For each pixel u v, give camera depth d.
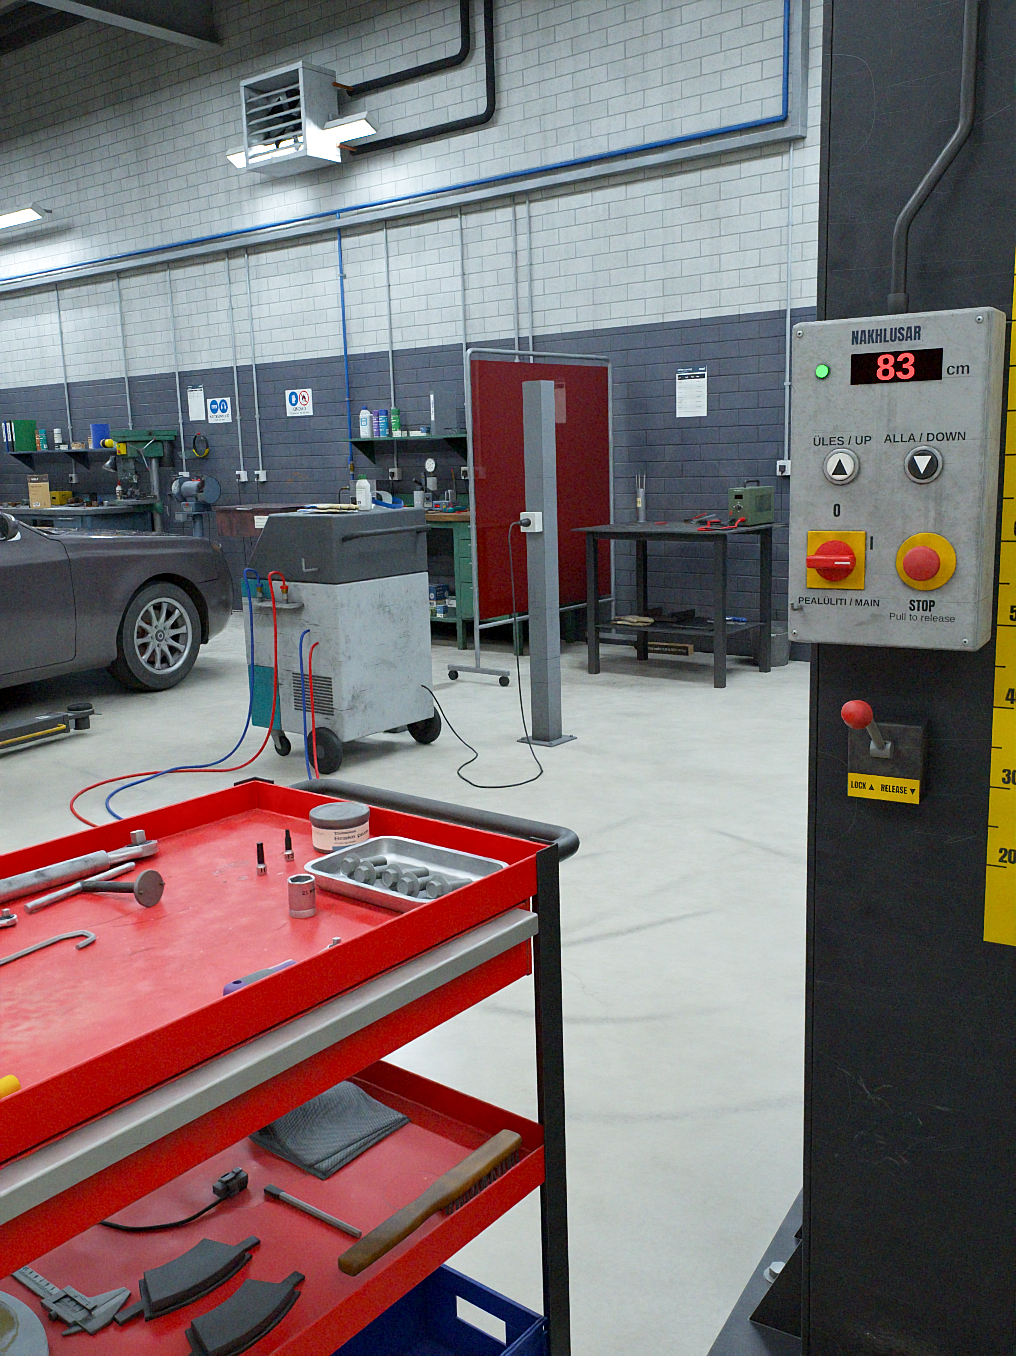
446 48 8.215
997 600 1.452
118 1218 1.324
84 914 1.279
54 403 11.816
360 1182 1.372
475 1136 1.455
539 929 1.313
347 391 9.260
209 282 10.110
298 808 1.583
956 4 1.366
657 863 3.896
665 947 3.249
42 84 11.083
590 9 7.491
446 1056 2.706
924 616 1.401
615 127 7.514
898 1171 1.645
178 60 9.896
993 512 1.411
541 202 7.940
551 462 5.313
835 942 1.633
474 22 8.039
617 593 8.068
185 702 6.689
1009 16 1.342
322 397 9.502
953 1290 1.635
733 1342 1.803
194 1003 1.063
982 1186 1.589
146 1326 1.160
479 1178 1.334
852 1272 1.707
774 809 4.423
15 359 12.112
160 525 10.708
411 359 8.863
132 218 10.600
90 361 11.334
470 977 1.234
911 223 1.428
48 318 11.640
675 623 7.036
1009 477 1.421
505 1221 2.128
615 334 7.753
